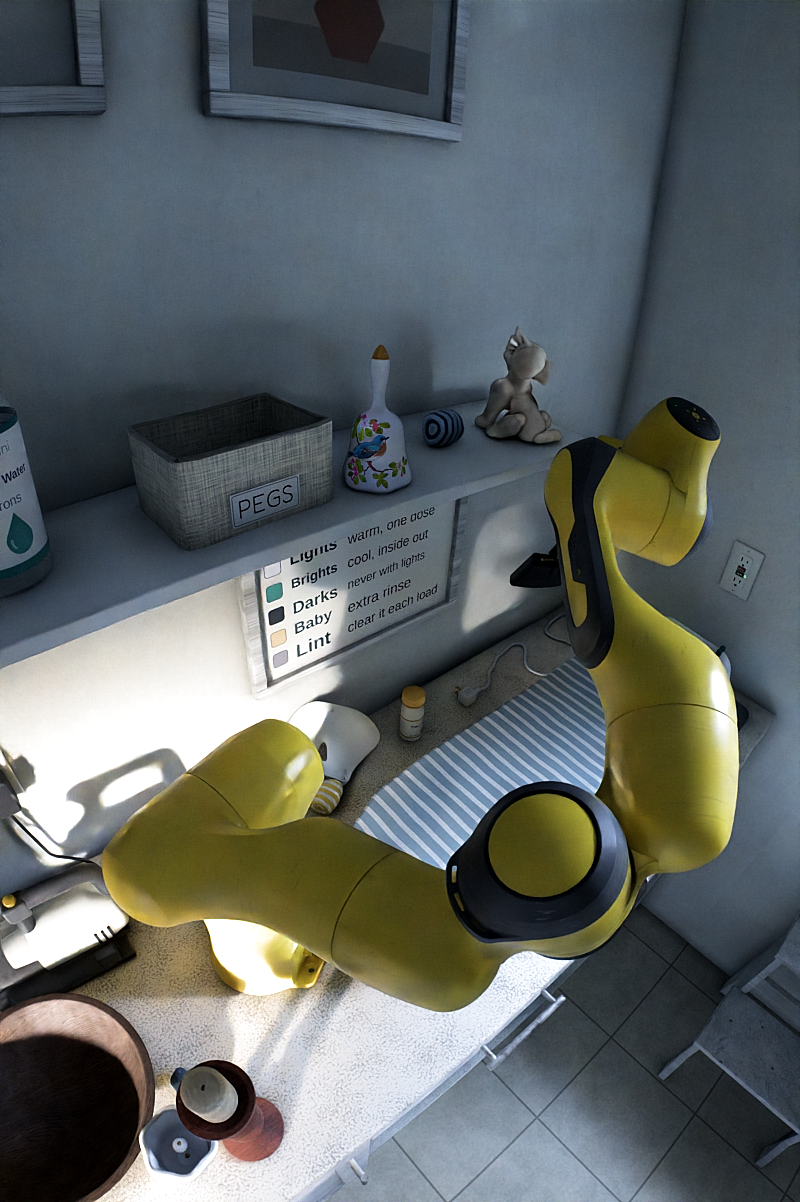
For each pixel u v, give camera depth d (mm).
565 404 1084
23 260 444
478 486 677
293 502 572
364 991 708
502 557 1193
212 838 466
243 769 541
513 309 875
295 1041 646
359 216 636
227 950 643
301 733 601
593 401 1140
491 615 1275
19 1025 573
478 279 801
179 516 504
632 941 1591
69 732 727
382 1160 1110
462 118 620
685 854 374
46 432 540
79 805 792
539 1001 1362
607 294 1004
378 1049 644
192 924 768
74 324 505
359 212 634
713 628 1227
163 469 497
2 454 397
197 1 405
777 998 1239
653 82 798
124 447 605
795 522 1001
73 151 420
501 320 871
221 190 524
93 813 817
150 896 449
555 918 321
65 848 810
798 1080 1030
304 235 609
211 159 500
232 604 813
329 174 584
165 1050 618
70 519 565
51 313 486
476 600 1207
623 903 366
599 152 811
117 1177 448
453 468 691
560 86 698
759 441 1005
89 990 667
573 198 830
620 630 465
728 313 956
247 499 533
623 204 909
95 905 680
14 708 655
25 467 428
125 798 847
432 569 1048
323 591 902
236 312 609
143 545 527
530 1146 1136
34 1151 485
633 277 1029
